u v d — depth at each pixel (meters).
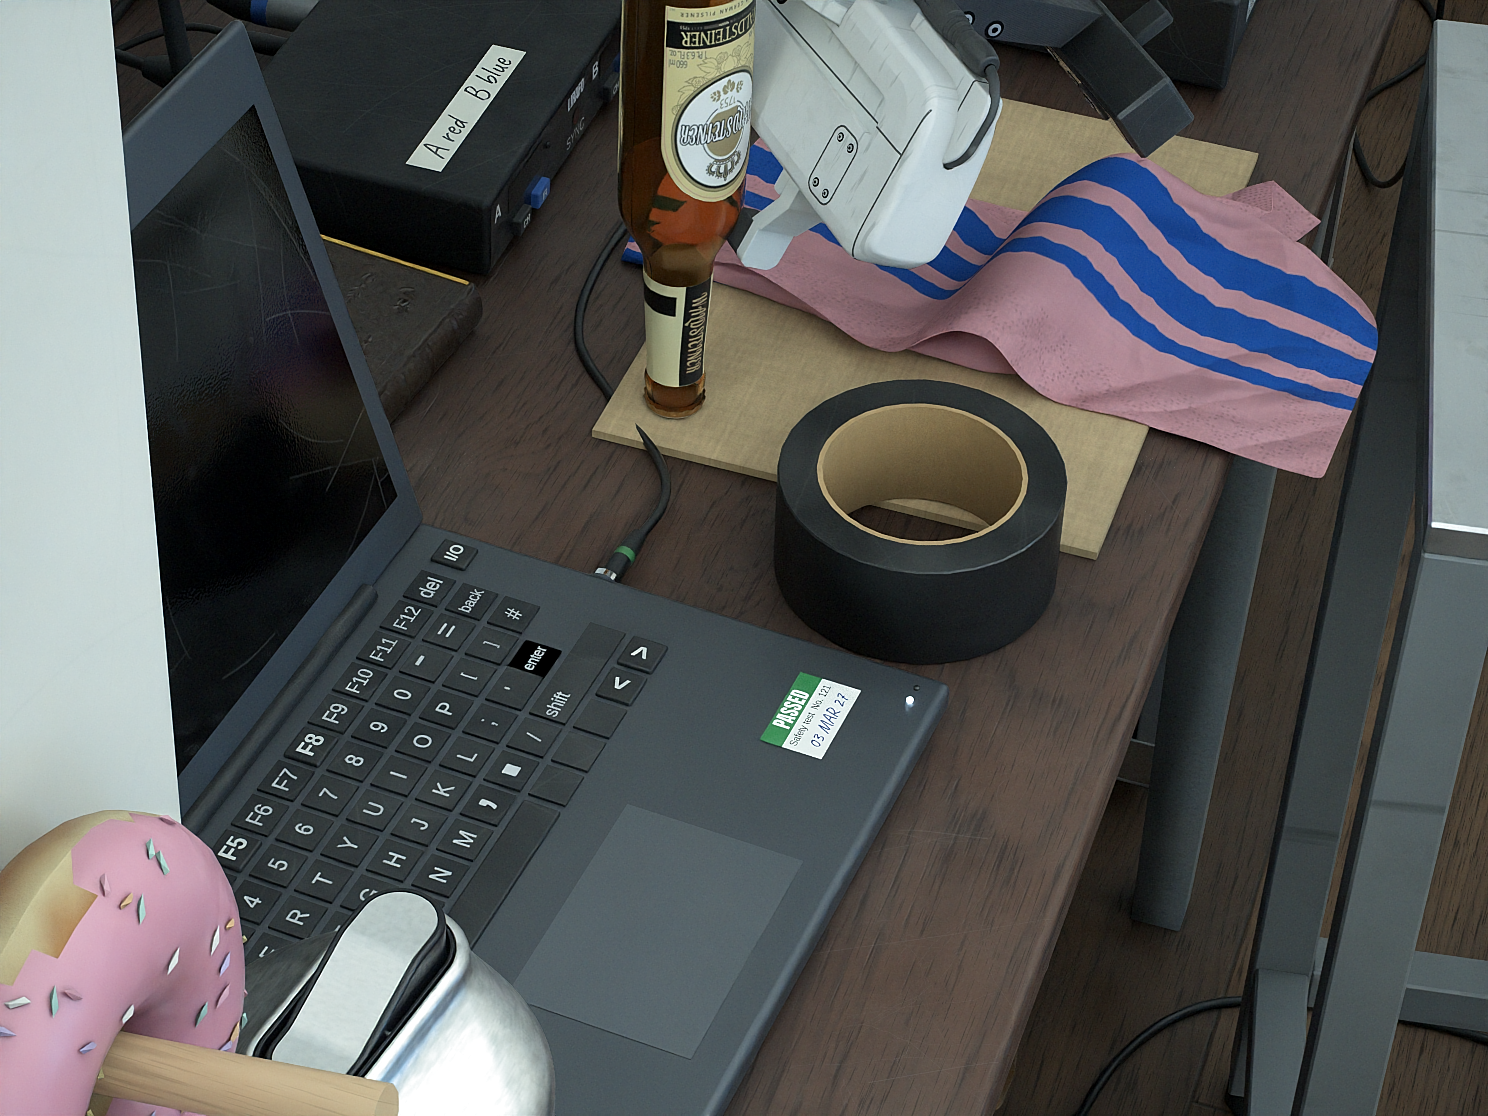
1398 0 1.724
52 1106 0.516
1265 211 1.525
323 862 1.225
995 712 1.320
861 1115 1.169
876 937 1.230
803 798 1.260
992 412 1.371
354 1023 0.933
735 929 1.210
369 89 1.544
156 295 1.209
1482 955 2.282
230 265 1.247
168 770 0.624
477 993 0.959
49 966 0.518
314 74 1.551
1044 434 1.362
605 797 1.256
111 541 0.574
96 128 0.531
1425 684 1.464
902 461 1.391
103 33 0.525
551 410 1.446
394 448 1.346
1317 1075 1.623
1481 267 1.545
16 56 0.500
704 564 1.377
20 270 0.517
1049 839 1.270
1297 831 2.007
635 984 1.189
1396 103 3.039
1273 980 2.073
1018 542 1.318
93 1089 0.546
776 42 1.350
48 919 0.523
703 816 1.251
